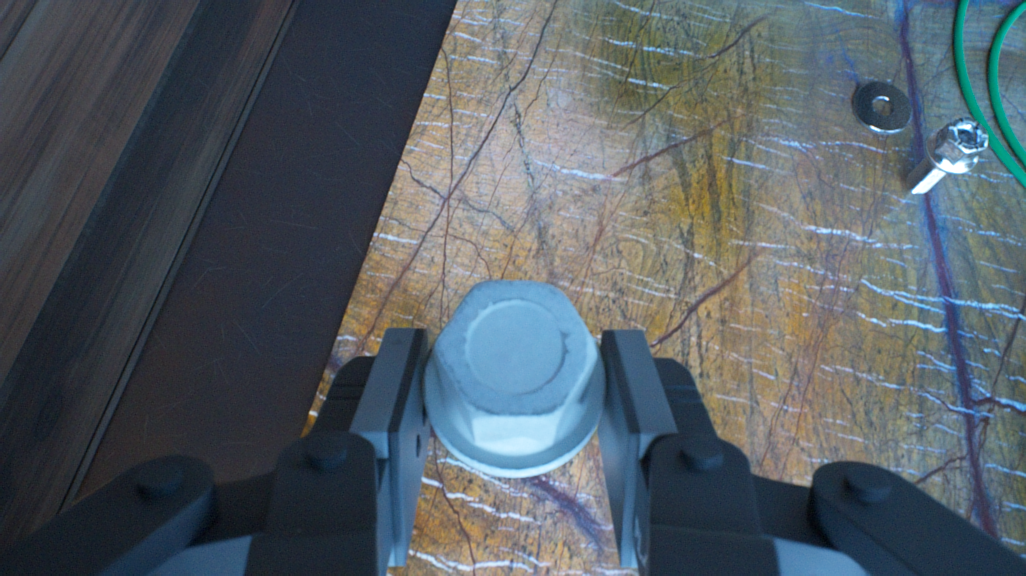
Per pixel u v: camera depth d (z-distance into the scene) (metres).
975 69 0.428
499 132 0.397
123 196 0.533
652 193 0.389
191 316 0.356
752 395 0.354
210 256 0.367
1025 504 0.343
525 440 0.125
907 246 0.386
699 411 0.122
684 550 0.078
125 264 0.557
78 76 0.457
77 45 0.449
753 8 0.434
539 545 0.326
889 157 0.404
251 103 0.689
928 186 0.388
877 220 0.390
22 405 0.483
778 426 0.350
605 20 0.426
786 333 0.366
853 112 0.413
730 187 0.392
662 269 0.374
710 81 0.415
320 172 0.386
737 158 0.399
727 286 0.373
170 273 0.626
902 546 0.086
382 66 0.411
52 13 0.423
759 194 0.392
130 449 0.334
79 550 0.085
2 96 0.403
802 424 0.351
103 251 0.527
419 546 0.323
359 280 0.364
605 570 0.324
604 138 0.399
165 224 0.598
